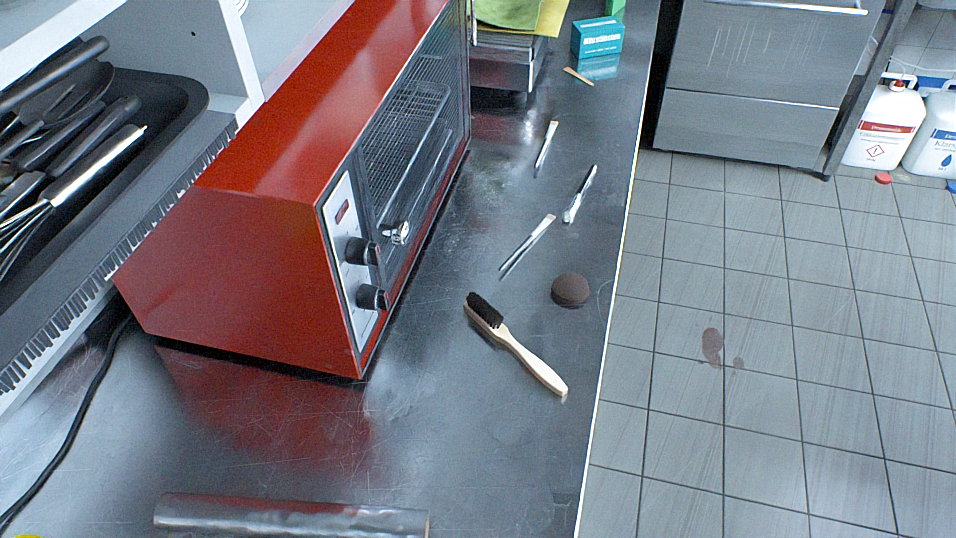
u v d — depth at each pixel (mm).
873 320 2044
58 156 541
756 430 1790
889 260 2219
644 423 1812
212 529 705
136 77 649
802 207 2414
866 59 2796
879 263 2211
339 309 742
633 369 1936
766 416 1819
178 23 619
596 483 1695
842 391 1869
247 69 650
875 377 1900
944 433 1772
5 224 476
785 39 2165
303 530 695
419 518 694
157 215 553
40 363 835
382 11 910
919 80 2663
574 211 1074
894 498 1651
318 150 689
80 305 490
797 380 1900
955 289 2124
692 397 1866
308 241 669
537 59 1283
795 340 1997
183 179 579
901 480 1683
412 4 923
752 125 2414
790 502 1650
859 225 2341
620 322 2059
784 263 2220
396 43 846
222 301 795
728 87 2333
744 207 2421
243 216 668
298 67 809
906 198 2436
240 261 725
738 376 1912
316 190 643
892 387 1875
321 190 644
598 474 1712
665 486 1685
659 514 1635
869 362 1936
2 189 557
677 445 1764
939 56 2713
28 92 545
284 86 779
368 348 873
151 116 630
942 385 1876
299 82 784
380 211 812
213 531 706
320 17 781
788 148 2453
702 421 1815
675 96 2410
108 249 509
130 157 585
